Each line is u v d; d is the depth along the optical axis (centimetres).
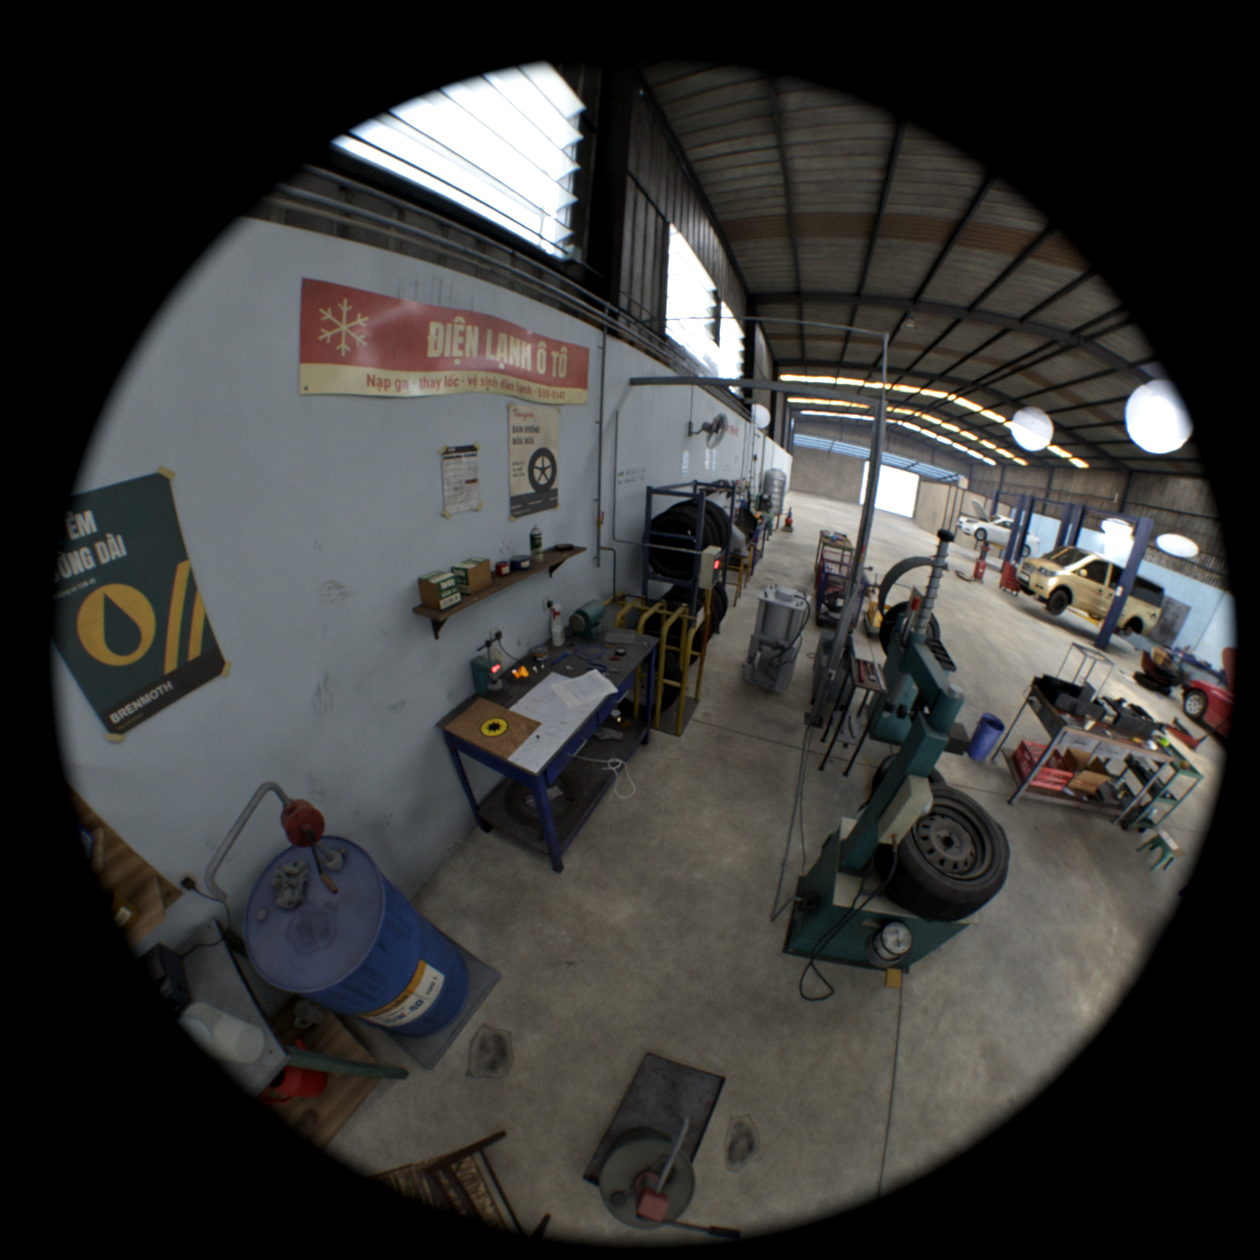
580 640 238.5
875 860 122.8
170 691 50.6
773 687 353.2
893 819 97.3
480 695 182.2
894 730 276.7
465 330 111.0
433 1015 89.6
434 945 103.7
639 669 281.1
